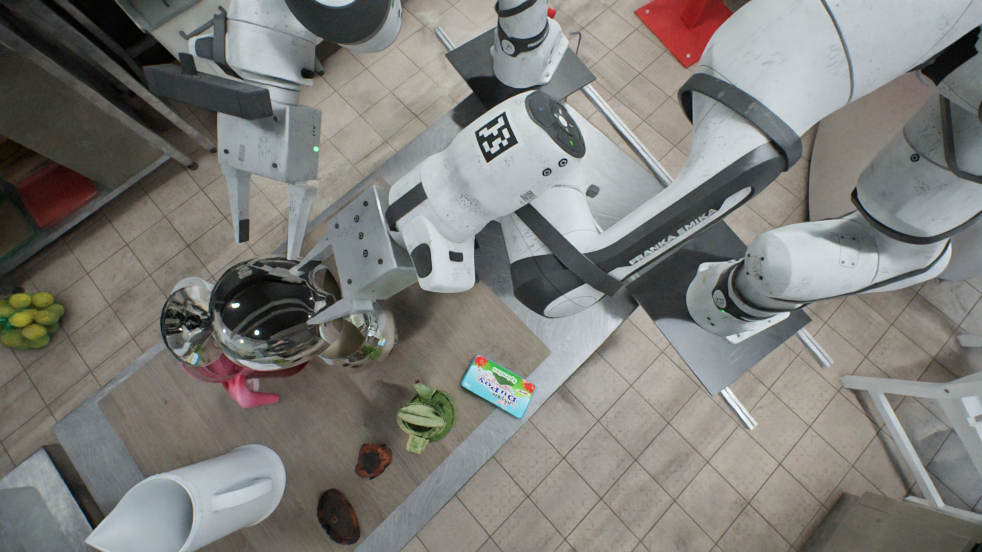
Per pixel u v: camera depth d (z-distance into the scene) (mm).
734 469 1650
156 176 2019
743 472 1647
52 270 1892
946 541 1146
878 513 1385
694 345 869
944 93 328
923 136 402
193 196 1989
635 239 337
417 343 899
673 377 1747
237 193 522
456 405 808
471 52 1076
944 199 410
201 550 795
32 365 1777
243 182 525
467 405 864
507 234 410
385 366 886
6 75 1311
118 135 1669
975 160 375
